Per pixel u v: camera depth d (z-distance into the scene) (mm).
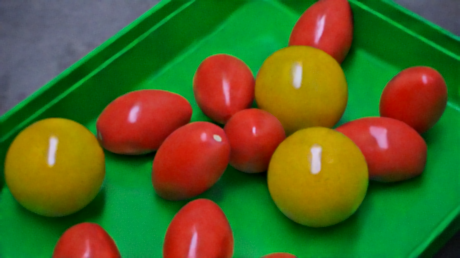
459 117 1019
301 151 899
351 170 899
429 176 976
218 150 913
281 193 904
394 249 928
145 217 948
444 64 1015
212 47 1076
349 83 1046
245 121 928
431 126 975
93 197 926
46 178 898
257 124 923
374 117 958
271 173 912
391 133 941
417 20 1014
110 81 1011
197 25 1069
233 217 948
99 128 970
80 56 1072
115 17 1106
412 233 938
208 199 960
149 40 1028
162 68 1056
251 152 924
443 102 959
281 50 976
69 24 1100
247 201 959
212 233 880
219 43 1079
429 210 953
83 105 998
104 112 971
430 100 948
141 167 983
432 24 1008
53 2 1120
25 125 955
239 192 965
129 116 959
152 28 1028
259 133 919
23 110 949
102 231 888
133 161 987
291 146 906
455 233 941
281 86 954
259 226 942
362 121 955
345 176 896
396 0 1121
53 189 900
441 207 955
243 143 922
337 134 913
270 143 925
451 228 912
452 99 1028
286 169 900
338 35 1021
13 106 1032
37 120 963
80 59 981
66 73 970
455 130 1010
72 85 982
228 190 967
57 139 905
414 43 1026
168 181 927
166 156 923
